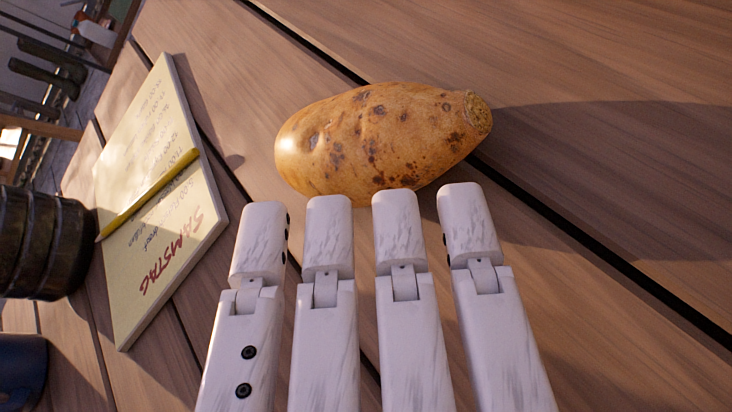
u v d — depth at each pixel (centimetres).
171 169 34.4
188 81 39.1
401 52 23.8
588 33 17.7
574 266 16.3
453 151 17.3
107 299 40.3
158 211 35.7
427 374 10.0
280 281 12.9
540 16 19.2
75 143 298.0
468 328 10.8
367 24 26.0
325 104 19.5
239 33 35.2
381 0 25.7
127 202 39.8
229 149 32.6
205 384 10.3
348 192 19.0
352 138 18.1
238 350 10.8
